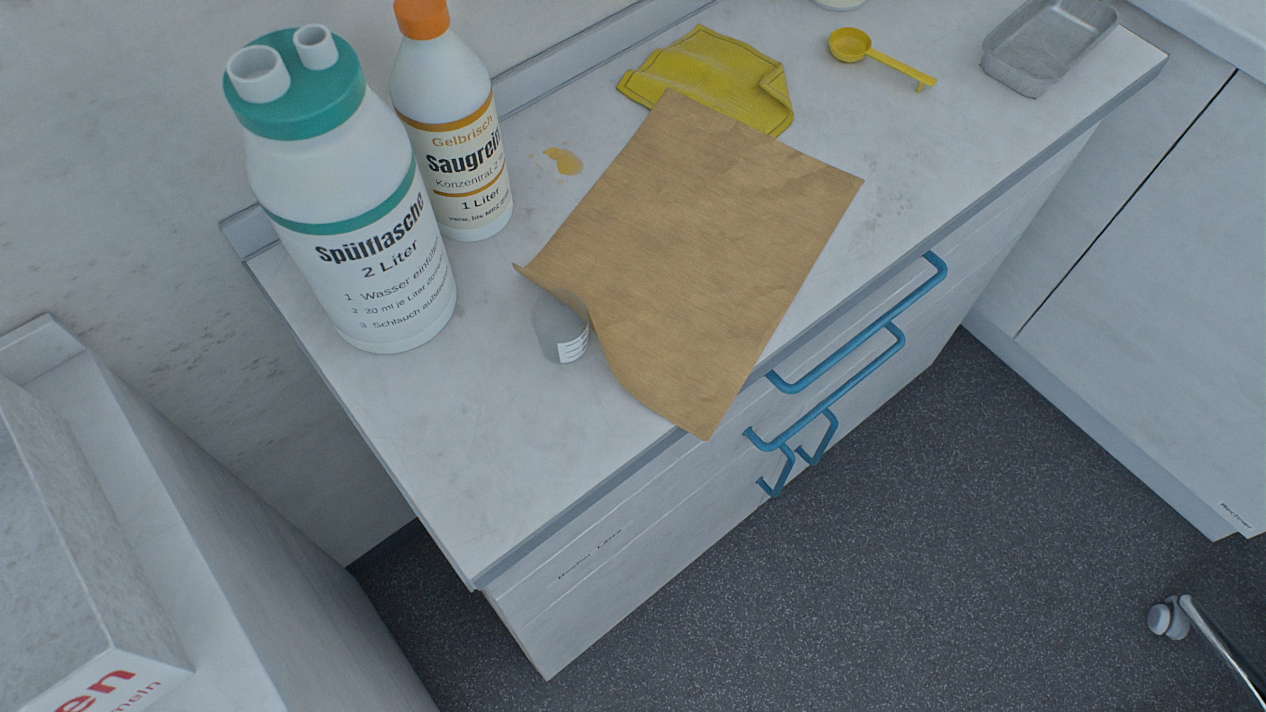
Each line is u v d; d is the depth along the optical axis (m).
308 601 0.938
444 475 0.674
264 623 0.699
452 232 0.778
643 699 1.388
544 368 0.724
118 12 0.564
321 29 0.517
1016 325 1.538
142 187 0.668
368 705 0.874
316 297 0.684
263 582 0.793
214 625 0.615
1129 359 1.370
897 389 1.532
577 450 0.686
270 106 0.506
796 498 1.564
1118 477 1.591
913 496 1.568
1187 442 1.370
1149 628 1.453
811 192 0.823
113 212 0.667
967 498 1.567
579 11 0.848
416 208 0.616
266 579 0.813
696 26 0.938
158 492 0.665
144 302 0.751
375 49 0.720
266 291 0.761
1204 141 1.072
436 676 1.402
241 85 0.496
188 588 0.628
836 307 0.758
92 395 0.707
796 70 0.910
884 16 0.955
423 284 0.673
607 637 1.436
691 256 0.783
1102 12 0.928
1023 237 1.405
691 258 0.782
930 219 0.809
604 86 0.895
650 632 1.441
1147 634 1.448
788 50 0.925
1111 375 1.420
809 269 0.777
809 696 1.393
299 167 0.533
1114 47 0.933
